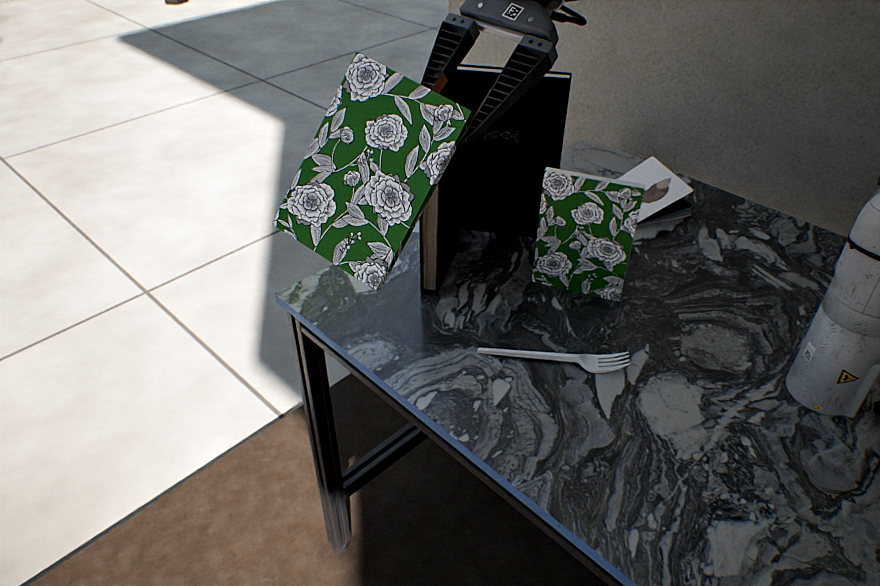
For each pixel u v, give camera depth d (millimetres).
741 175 1427
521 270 1146
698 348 992
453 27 723
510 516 1623
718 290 1104
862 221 749
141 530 1588
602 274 1060
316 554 1542
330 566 1518
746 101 1350
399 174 688
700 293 1098
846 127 1242
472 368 956
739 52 1317
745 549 735
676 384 933
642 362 968
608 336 1012
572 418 883
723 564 720
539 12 676
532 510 792
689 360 972
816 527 757
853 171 1267
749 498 786
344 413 1882
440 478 1710
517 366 960
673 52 1412
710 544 739
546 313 1055
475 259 1171
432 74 723
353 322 1035
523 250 1194
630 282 1120
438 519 1616
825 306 837
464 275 1133
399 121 688
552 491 793
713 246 1208
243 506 1641
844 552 732
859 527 757
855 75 1194
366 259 702
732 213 1299
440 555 1541
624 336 1012
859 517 767
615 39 1493
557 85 1045
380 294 1091
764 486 800
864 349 815
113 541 1565
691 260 1172
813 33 1211
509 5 693
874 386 932
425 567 1518
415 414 907
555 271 1091
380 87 695
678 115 1467
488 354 979
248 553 1543
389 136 692
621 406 900
